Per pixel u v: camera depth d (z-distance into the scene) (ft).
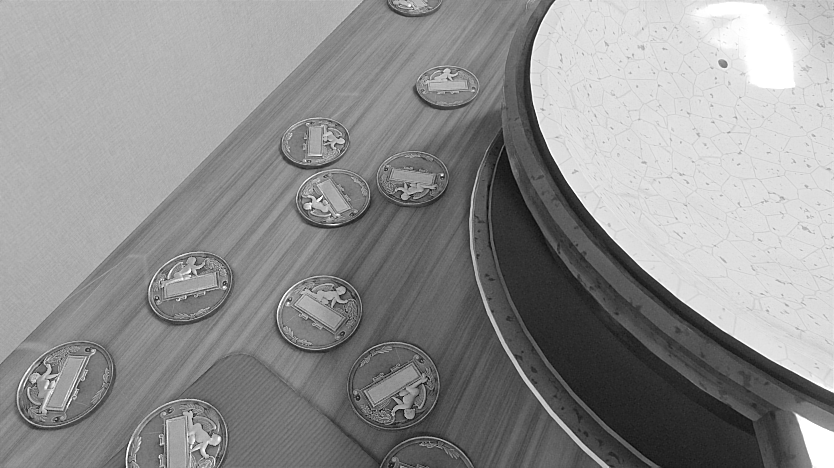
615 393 0.947
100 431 1.025
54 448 1.009
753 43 1.170
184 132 1.627
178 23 1.468
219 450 0.980
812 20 1.180
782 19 1.185
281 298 1.182
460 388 1.064
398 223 1.294
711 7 1.184
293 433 1.005
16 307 1.342
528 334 0.991
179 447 0.981
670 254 0.798
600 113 0.997
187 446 0.981
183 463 0.965
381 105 1.528
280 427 1.012
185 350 1.116
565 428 0.918
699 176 1.006
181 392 1.066
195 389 1.055
